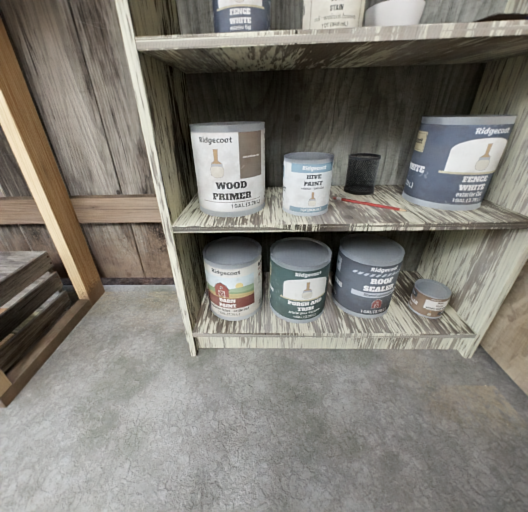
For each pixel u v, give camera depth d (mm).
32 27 660
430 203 594
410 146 726
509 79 573
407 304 769
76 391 656
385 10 480
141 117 445
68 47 678
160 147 490
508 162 578
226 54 446
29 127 694
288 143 732
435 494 464
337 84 660
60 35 666
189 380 674
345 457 517
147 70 436
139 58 408
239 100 684
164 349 764
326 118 698
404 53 485
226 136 498
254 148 531
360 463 508
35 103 746
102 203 844
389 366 694
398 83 655
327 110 689
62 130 776
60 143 795
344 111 689
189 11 600
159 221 869
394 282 686
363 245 713
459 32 378
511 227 522
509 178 576
